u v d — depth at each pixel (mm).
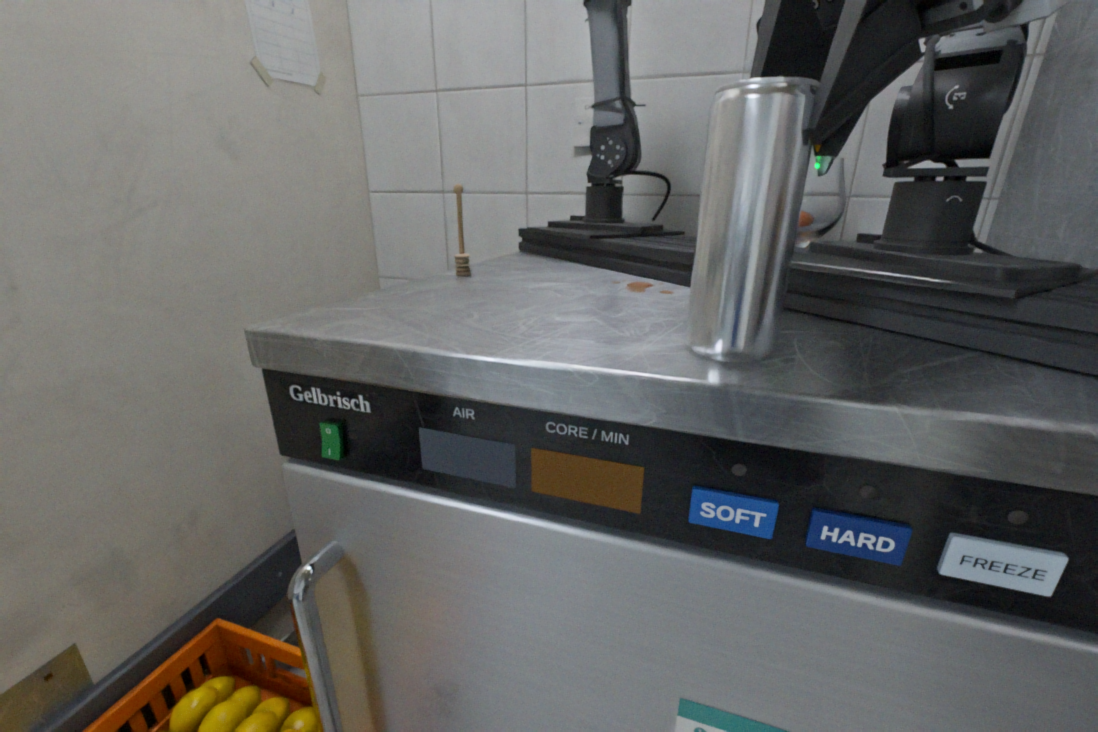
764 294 278
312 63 921
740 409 265
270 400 395
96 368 648
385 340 336
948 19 245
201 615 812
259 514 927
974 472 238
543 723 413
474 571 379
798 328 377
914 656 284
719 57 813
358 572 426
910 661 286
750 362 299
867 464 261
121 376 678
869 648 292
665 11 816
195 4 713
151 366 713
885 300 375
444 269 1112
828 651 301
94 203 625
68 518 638
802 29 286
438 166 1035
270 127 854
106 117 627
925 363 300
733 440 281
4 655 592
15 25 539
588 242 688
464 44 937
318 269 996
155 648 745
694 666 339
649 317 406
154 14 665
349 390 364
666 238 685
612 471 313
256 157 835
